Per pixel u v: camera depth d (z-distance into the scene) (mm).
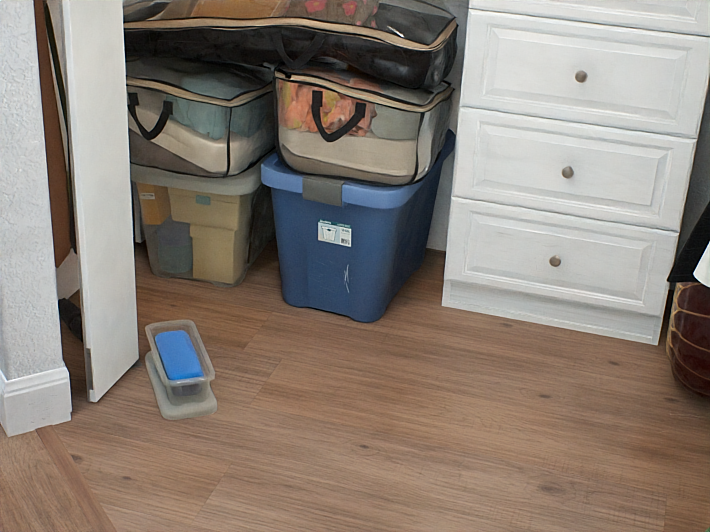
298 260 3095
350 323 3111
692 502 2472
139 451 2541
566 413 2763
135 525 2315
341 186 2887
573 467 2566
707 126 3153
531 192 2987
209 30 2849
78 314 2972
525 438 2659
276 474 2490
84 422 2631
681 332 2691
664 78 2756
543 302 3139
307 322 3105
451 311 3201
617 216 2940
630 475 2549
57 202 2694
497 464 2562
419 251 3375
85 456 2515
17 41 2220
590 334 3121
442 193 3475
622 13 2721
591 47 2778
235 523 2336
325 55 2806
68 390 2640
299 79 2807
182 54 2900
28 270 2437
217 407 2713
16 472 2452
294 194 2989
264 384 2814
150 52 2917
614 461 2594
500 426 2699
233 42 2844
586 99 2834
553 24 2778
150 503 2380
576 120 2866
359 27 2764
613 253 2988
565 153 2910
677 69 2741
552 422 2725
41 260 2443
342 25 2773
